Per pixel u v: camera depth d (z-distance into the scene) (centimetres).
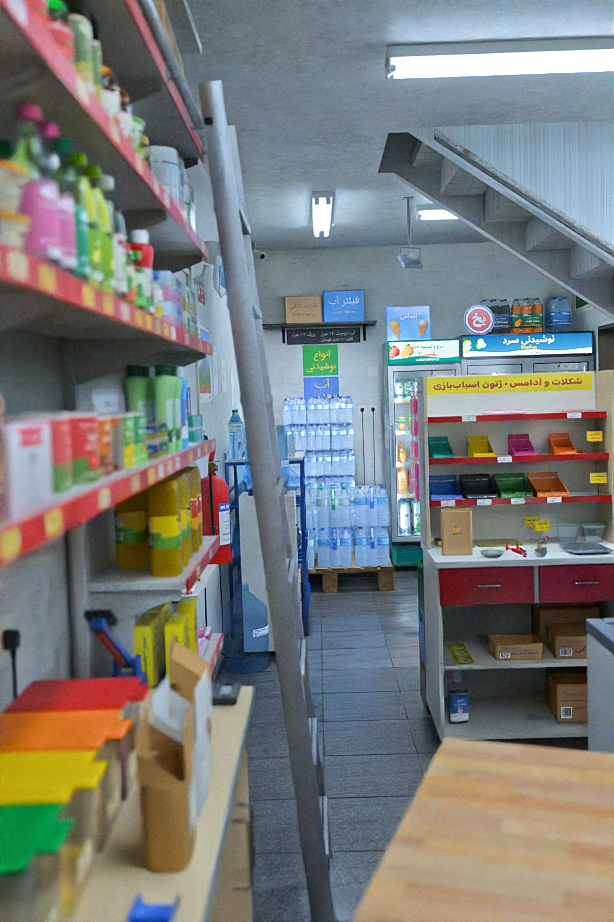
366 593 691.4
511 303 821.1
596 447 413.0
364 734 405.6
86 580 216.1
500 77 385.7
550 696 399.8
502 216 526.8
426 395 390.1
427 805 133.8
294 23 322.9
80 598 215.3
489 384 412.6
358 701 449.4
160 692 152.4
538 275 819.2
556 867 115.4
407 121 444.2
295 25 324.7
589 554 371.6
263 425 236.5
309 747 242.3
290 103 411.1
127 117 174.3
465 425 414.0
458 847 121.2
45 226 122.5
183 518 231.3
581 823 126.8
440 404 413.4
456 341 752.9
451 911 106.4
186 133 250.5
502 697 420.0
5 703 172.9
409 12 316.7
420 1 308.1
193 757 147.4
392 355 754.2
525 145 454.7
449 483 414.0
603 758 148.7
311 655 531.4
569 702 385.0
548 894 109.3
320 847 244.2
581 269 523.2
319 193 588.5
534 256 549.1
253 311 247.7
